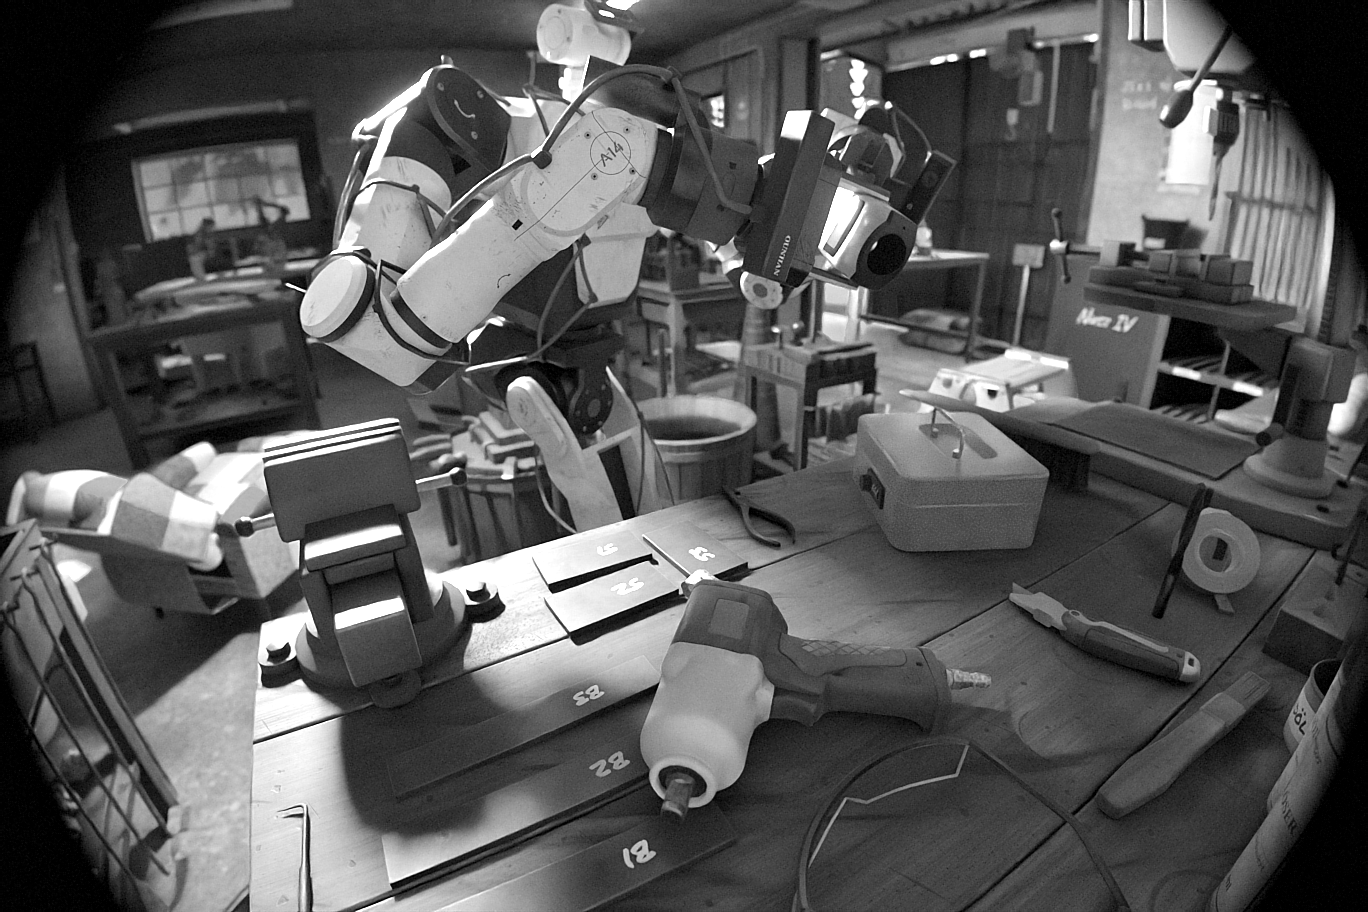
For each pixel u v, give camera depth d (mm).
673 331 2794
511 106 710
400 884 320
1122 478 756
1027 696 440
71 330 4239
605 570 609
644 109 478
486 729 423
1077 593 552
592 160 451
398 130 599
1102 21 2553
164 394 3919
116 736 1105
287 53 4372
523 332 928
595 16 702
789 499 749
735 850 343
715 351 4148
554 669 487
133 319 3352
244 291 4054
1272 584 541
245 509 1785
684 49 5542
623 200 490
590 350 924
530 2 3942
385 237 557
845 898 313
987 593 561
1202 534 536
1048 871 316
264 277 5579
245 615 2002
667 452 2107
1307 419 619
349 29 4056
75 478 1404
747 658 394
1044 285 4654
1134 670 455
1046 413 1014
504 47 5092
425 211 572
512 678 479
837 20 4001
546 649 510
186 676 1712
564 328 837
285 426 3875
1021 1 4477
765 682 397
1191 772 363
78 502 1363
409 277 499
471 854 339
